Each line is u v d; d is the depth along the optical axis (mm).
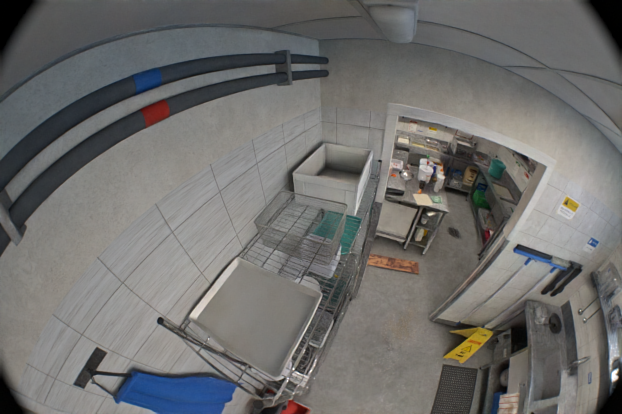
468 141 3341
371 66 804
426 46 612
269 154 776
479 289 1309
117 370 260
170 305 472
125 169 295
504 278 1106
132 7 93
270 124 722
